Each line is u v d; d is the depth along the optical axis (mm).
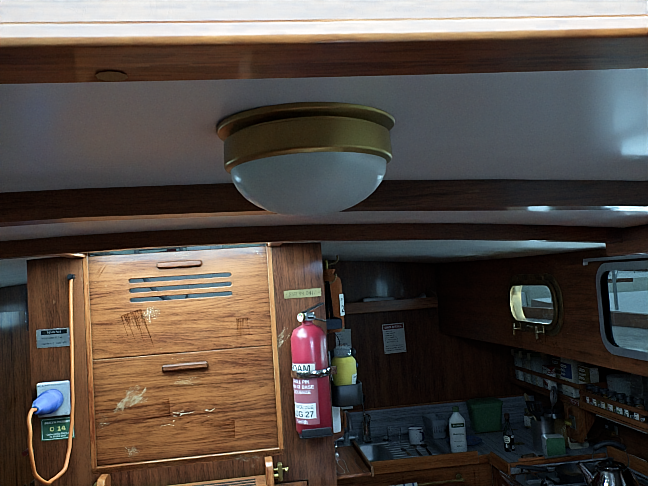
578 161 714
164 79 168
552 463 2921
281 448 1970
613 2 175
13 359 3726
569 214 1258
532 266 2636
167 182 753
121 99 418
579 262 2271
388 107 469
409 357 3668
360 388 2044
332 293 2321
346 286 3647
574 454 3037
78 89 393
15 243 1316
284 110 447
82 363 1909
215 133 526
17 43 140
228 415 1967
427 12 167
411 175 781
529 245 2128
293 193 469
